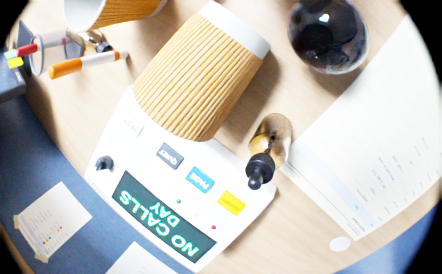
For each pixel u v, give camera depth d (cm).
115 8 14.9
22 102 54.8
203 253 27.9
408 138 16.5
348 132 20.1
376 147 19.1
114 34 27.1
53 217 40.2
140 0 17.1
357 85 17.6
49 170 48.0
